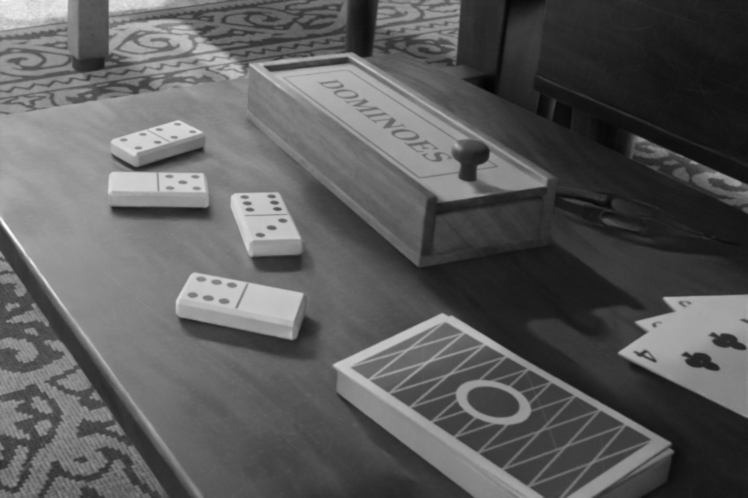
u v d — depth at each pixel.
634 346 0.402
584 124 0.637
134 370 0.396
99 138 0.596
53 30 1.333
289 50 1.255
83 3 1.165
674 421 0.367
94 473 0.591
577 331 0.417
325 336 0.416
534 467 0.327
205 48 1.264
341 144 0.516
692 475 0.342
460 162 0.470
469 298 0.440
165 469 0.354
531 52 0.727
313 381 0.389
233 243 0.484
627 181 0.540
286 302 0.422
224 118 0.621
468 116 0.621
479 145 0.471
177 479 0.346
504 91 0.729
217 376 0.392
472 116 0.621
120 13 1.418
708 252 0.473
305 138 0.552
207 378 0.391
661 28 0.566
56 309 0.439
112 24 1.354
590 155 0.569
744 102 0.528
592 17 0.607
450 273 0.459
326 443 0.358
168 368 0.397
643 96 0.582
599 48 0.605
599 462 0.328
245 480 0.342
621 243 0.481
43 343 0.707
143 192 0.515
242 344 0.411
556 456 0.331
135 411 0.375
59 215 0.511
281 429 0.365
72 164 0.564
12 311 0.743
